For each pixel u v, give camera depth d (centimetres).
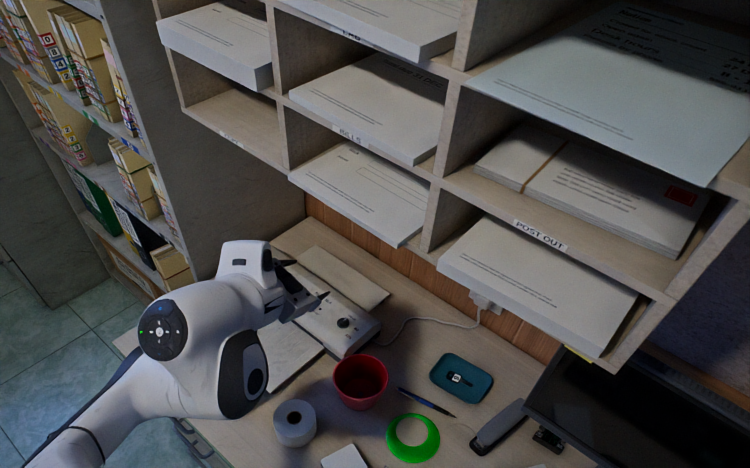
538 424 110.1
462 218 72.6
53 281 203.9
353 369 112.8
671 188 58.2
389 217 73.4
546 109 45.1
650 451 83.3
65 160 155.1
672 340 93.9
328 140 84.7
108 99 108.8
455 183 59.4
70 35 99.0
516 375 118.1
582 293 63.2
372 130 63.9
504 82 48.2
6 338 201.7
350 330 116.0
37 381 189.6
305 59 70.8
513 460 104.6
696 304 86.4
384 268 139.3
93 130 143.2
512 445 106.7
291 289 76.1
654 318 51.5
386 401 112.5
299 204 149.1
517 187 58.4
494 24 48.8
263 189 133.6
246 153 121.8
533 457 105.2
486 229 70.4
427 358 120.4
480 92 49.5
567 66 50.9
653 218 54.6
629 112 45.3
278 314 71.4
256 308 66.4
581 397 86.9
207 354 58.6
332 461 101.1
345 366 110.4
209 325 58.4
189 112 92.8
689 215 55.1
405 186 78.3
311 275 127.8
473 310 127.3
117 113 112.1
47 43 113.7
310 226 149.5
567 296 62.8
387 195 76.7
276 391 113.3
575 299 62.5
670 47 54.7
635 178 59.2
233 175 122.7
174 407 61.7
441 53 52.2
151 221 135.2
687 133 43.3
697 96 47.6
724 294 82.0
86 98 115.9
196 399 59.8
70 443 52.8
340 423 108.7
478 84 47.8
